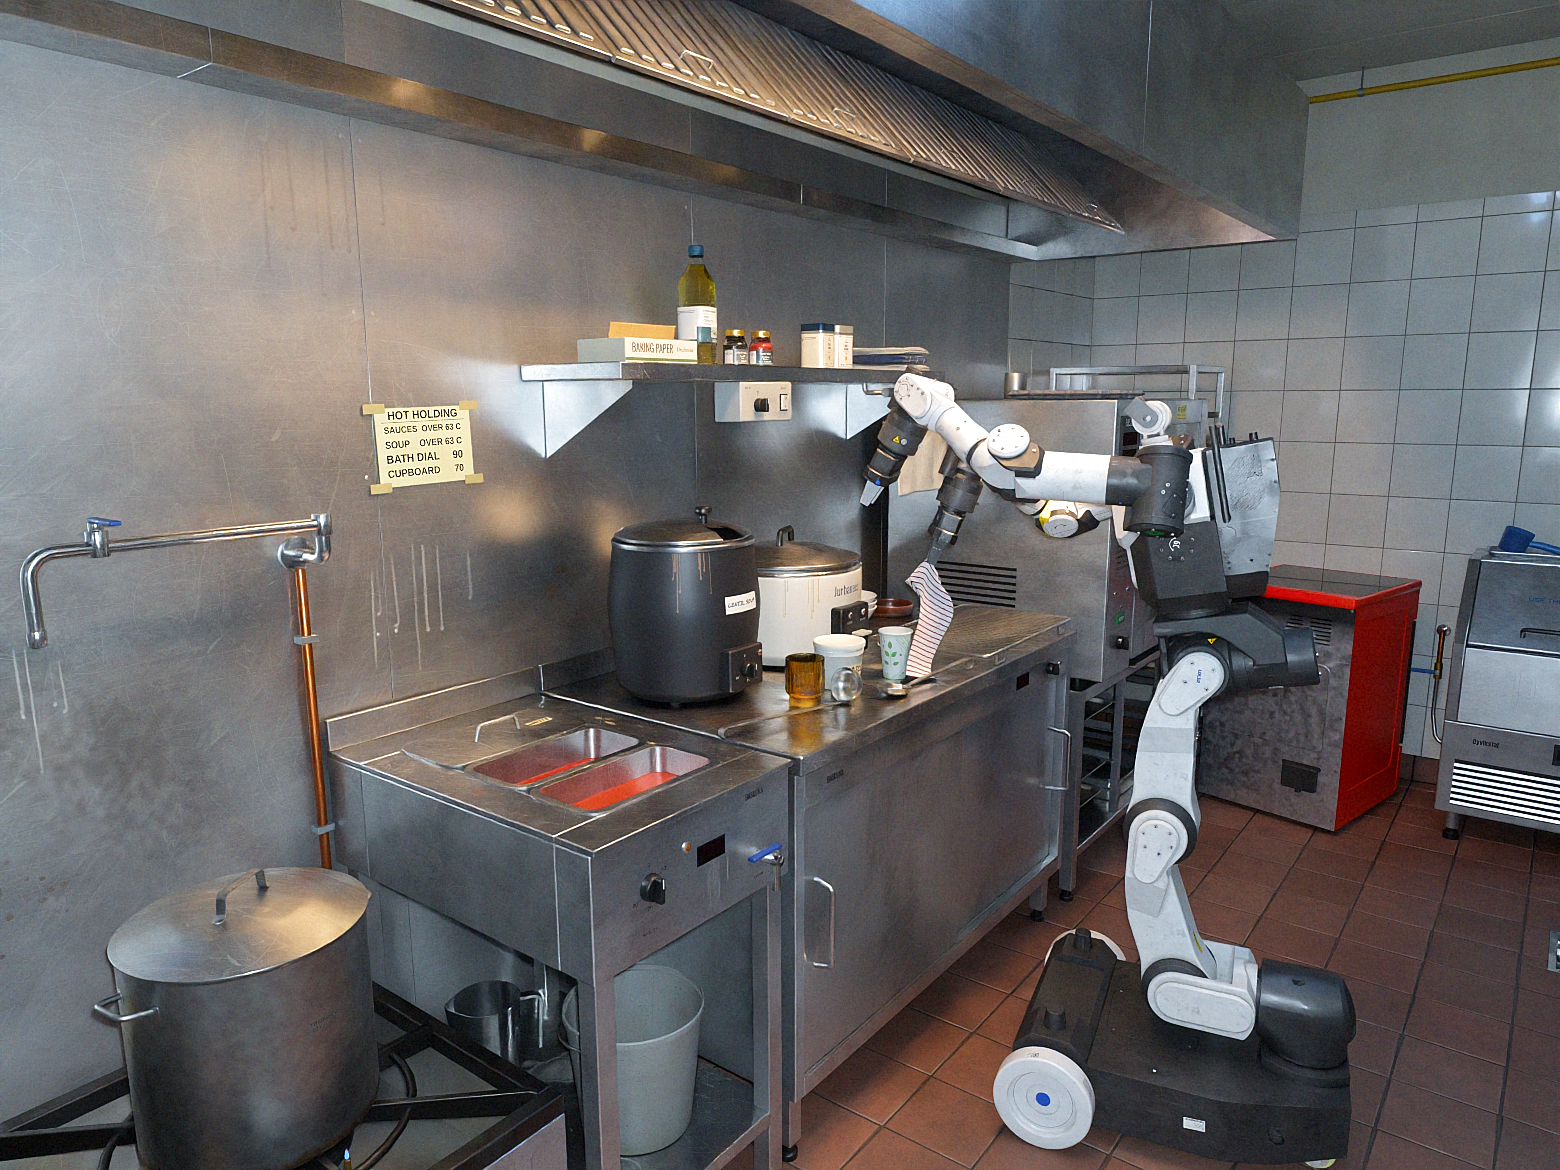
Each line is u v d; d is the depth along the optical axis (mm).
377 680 2006
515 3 1603
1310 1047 2066
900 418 2118
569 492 2337
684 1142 1889
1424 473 3953
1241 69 2644
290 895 1463
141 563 1652
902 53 1513
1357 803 3703
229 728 1790
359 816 1885
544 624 2321
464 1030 1997
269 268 1760
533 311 2204
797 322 2933
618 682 2378
